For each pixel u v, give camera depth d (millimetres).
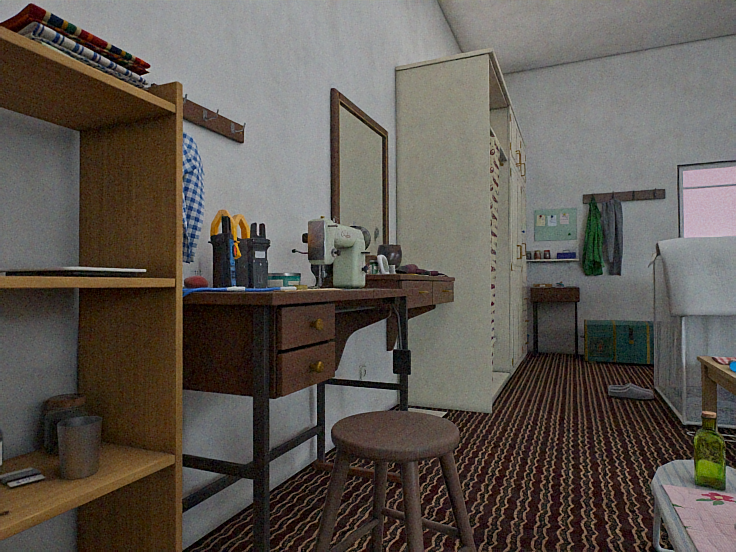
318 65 2183
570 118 5326
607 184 5172
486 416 2802
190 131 1444
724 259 2450
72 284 780
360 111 2546
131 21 1255
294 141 1986
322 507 1664
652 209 5003
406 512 950
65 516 1078
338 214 2293
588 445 2289
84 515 1079
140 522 1012
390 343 2923
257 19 1760
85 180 1092
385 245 2412
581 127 5281
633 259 5065
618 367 4425
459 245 2956
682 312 2498
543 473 1953
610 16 4415
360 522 1557
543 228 5415
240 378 1059
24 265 1003
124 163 1044
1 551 957
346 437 1018
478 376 2900
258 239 1448
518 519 1572
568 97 5337
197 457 1083
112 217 1057
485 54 2909
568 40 4846
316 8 2171
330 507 1047
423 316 3041
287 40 1946
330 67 2292
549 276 5391
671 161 4941
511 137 3776
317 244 1591
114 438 1045
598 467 2014
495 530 1502
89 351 1080
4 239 968
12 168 984
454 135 2978
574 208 5290
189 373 1117
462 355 2940
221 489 1430
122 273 912
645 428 2554
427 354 3027
